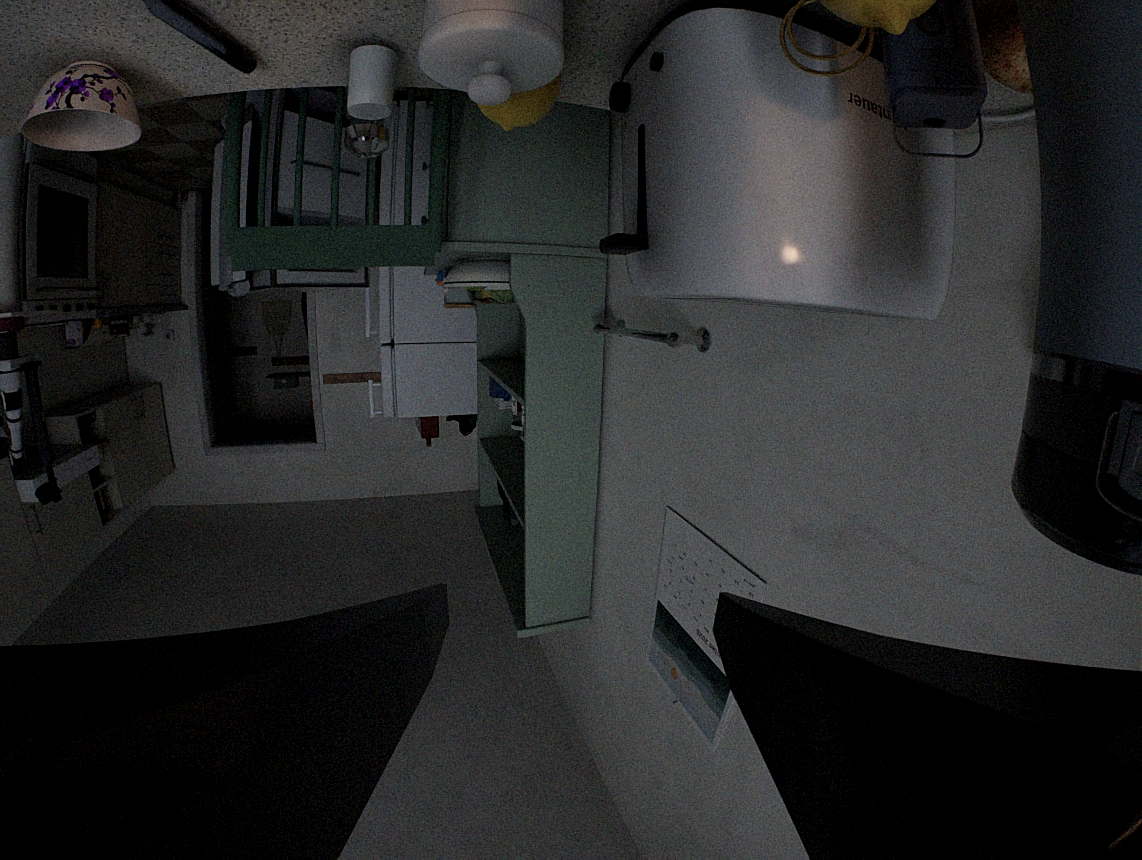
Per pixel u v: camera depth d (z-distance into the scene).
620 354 1.077
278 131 1.256
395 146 1.693
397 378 1.908
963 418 0.338
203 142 1.781
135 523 2.593
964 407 0.337
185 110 1.392
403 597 0.075
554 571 1.231
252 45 0.225
